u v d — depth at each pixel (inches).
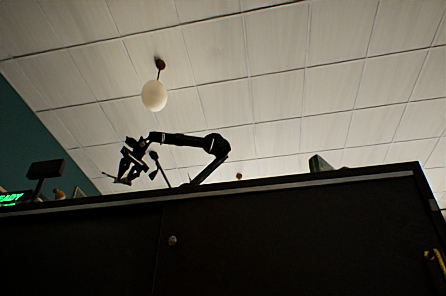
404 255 22.31
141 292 25.46
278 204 26.68
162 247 26.57
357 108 128.43
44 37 105.45
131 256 27.52
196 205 28.30
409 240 22.83
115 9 97.75
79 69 115.26
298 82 118.57
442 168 159.13
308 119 133.59
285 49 107.81
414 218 23.67
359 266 22.50
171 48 108.05
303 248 24.07
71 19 100.43
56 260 28.85
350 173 26.72
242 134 141.33
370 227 23.95
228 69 114.46
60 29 103.14
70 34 104.48
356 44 106.02
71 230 30.47
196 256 25.48
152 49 108.46
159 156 154.42
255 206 27.02
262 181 28.06
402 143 144.72
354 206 25.19
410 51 107.63
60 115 133.52
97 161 158.19
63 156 149.46
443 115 130.81
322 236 24.31
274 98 124.80
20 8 97.86
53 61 112.71
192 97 124.91
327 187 26.66
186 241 26.44
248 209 26.99
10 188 116.71
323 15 98.39
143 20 100.41
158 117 133.72
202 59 111.31
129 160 45.14
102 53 109.92
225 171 163.44
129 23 101.25
